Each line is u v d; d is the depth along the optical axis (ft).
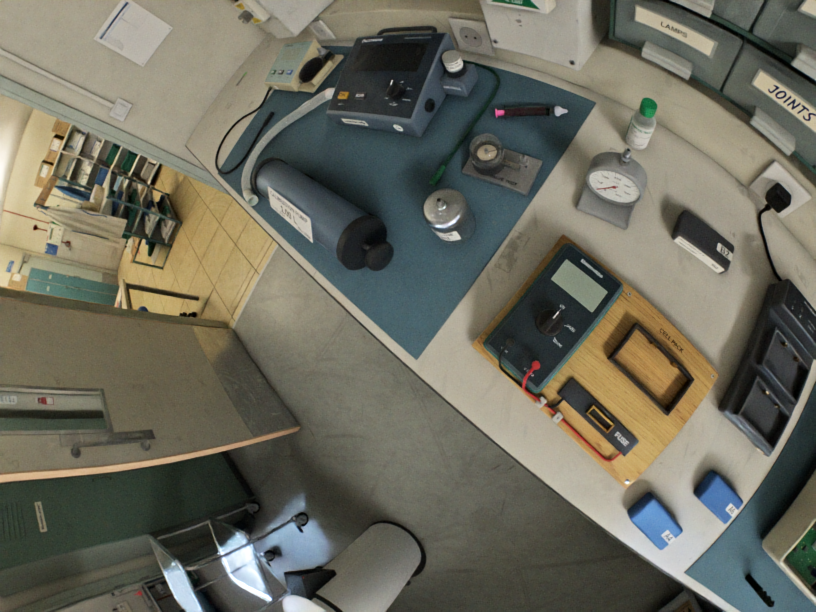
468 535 3.815
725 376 0.837
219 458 5.793
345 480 4.781
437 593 3.781
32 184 5.662
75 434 1.829
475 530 3.791
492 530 3.693
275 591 5.187
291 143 2.093
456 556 3.813
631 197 0.993
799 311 0.533
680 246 1.002
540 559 3.303
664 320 0.969
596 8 0.657
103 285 9.528
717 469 0.766
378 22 1.655
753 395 0.686
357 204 1.712
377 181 1.679
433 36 1.291
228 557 3.953
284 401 5.551
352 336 5.086
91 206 5.721
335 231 1.355
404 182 1.602
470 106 1.504
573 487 1.064
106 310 3.863
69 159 7.058
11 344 1.500
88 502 2.388
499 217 1.364
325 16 1.807
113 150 8.623
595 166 0.970
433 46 1.304
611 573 2.764
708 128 0.790
